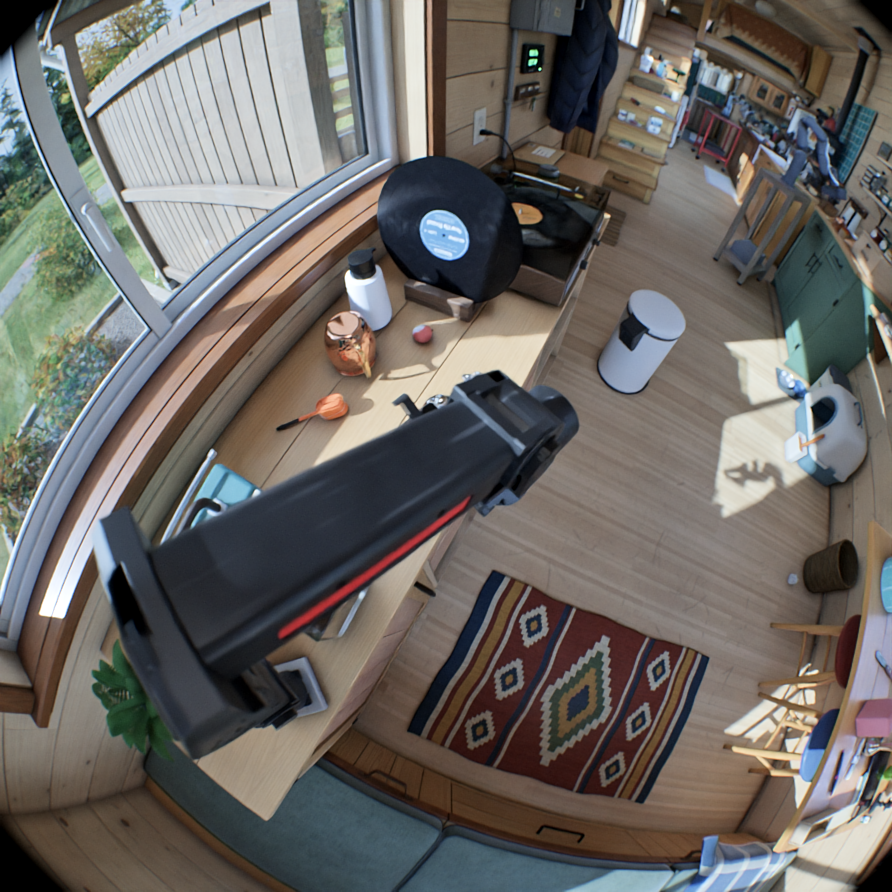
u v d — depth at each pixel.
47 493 0.327
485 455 0.199
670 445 1.504
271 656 0.440
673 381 1.664
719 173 3.447
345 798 0.564
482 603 1.212
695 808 0.772
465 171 0.476
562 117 1.101
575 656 1.128
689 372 1.697
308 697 0.401
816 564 1.128
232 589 0.107
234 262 0.569
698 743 0.927
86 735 0.319
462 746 0.980
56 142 0.128
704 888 0.305
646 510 1.372
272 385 0.642
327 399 0.594
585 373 1.659
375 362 0.666
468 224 0.556
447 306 0.699
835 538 1.227
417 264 0.678
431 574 0.839
